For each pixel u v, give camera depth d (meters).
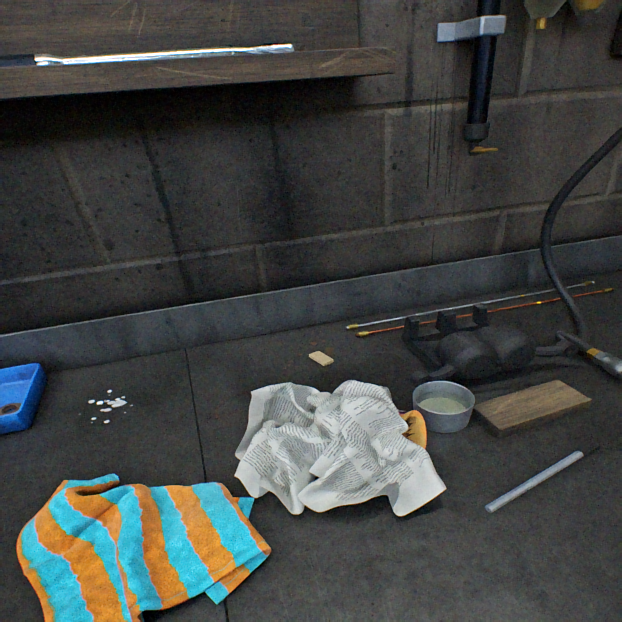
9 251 0.610
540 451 0.489
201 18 0.511
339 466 0.424
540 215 0.812
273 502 0.451
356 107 0.629
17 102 0.525
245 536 0.385
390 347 0.700
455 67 0.634
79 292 0.666
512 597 0.354
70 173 0.582
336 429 0.476
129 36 0.503
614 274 0.892
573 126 0.733
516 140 0.720
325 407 0.479
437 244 0.787
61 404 0.621
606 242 0.855
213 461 0.506
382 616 0.348
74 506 0.411
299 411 0.526
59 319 0.681
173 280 0.695
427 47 0.610
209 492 0.432
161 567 0.376
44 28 0.480
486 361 0.566
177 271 0.689
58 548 0.407
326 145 0.645
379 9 0.571
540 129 0.720
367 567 0.384
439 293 0.815
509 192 0.769
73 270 0.649
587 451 0.478
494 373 0.617
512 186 0.764
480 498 0.439
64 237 0.619
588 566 0.373
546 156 0.750
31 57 0.464
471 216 0.778
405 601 0.357
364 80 0.611
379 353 0.686
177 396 0.620
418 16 0.587
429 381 0.557
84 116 0.549
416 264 0.798
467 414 0.511
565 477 0.455
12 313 0.657
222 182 0.635
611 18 0.654
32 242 0.612
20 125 0.538
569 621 0.336
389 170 0.692
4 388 0.660
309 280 0.759
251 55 0.459
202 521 0.402
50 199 0.589
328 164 0.661
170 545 0.393
